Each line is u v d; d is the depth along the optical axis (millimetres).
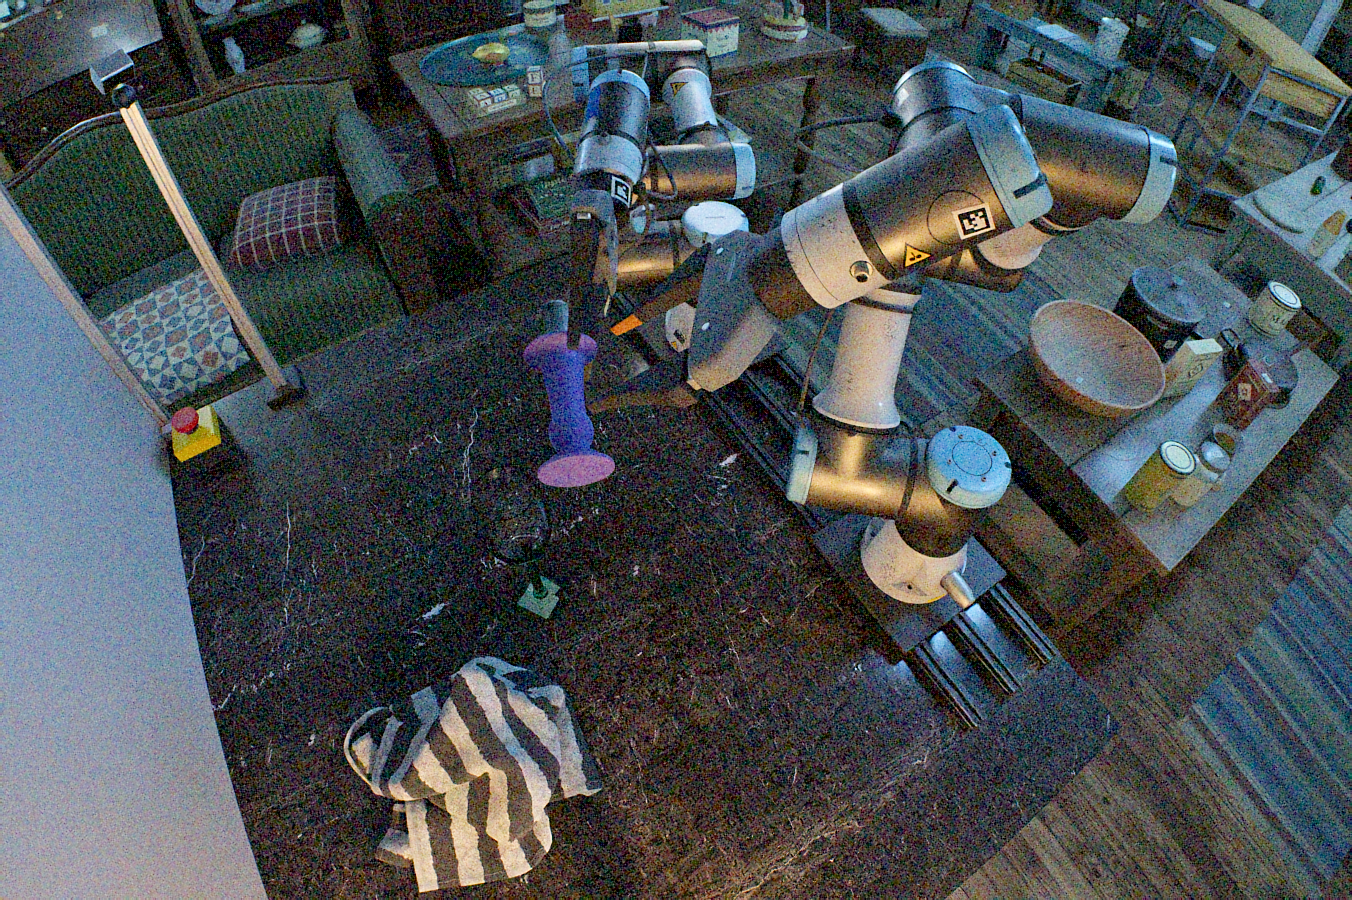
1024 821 638
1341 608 1729
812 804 654
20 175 1509
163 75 2533
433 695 676
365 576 789
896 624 748
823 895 599
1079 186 362
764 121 3314
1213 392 1423
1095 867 1341
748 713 711
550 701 688
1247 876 1290
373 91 3547
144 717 526
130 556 643
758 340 390
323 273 1829
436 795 609
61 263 1708
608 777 665
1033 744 688
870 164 3095
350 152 1841
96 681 476
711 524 851
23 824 310
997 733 697
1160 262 2783
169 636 655
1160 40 4711
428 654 735
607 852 620
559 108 1820
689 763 677
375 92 3333
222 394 1768
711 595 793
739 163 689
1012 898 1312
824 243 350
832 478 648
